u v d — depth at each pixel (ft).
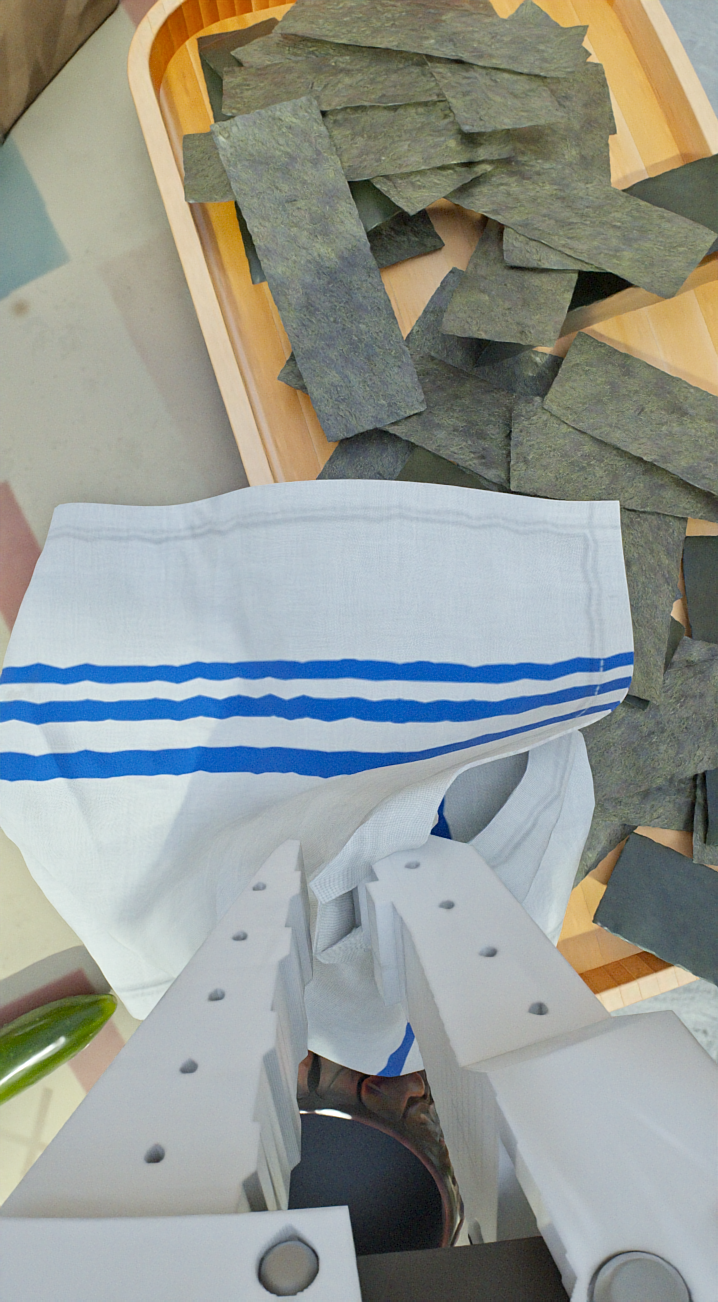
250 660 0.720
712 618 0.726
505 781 0.625
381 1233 0.686
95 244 0.759
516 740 0.475
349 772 0.657
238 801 0.710
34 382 0.756
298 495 0.661
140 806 0.734
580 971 0.740
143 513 0.750
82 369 0.758
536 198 0.656
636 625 0.683
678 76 0.700
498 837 0.576
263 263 0.657
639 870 0.709
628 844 0.714
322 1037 0.487
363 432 0.727
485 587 0.657
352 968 0.366
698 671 0.695
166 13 0.676
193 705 0.753
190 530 0.742
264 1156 0.210
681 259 0.626
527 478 0.681
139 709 0.749
